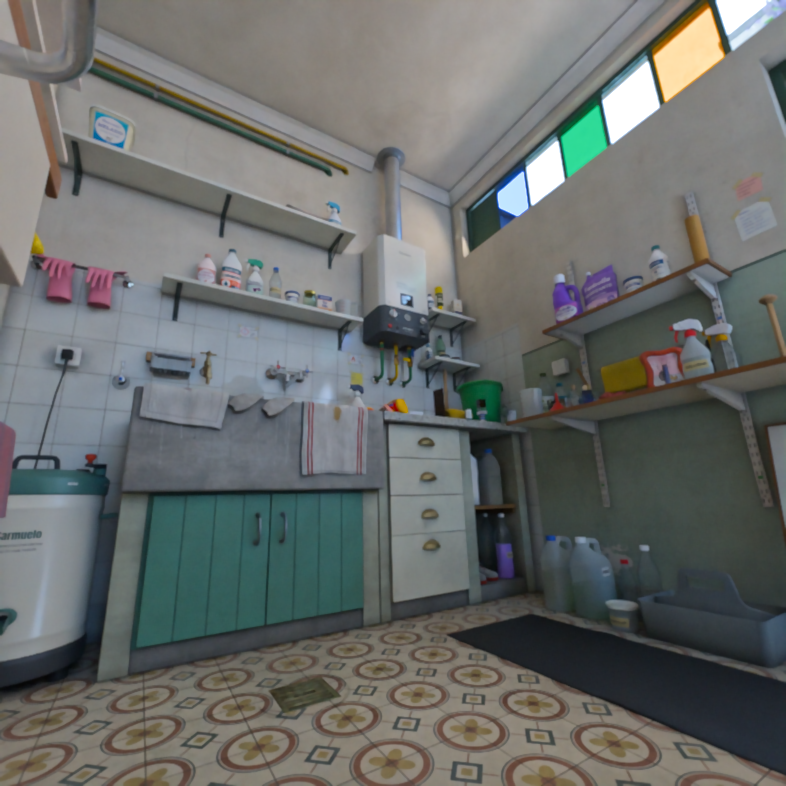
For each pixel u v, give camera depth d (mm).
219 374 1974
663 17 1897
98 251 1822
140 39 2047
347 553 1609
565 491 2063
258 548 1442
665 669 1125
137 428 1299
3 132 210
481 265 2807
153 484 1287
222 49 2103
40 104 263
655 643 1335
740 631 1178
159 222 1992
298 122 2505
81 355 1699
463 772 733
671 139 1801
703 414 1584
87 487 1295
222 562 1373
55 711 1001
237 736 869
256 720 931
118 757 808
